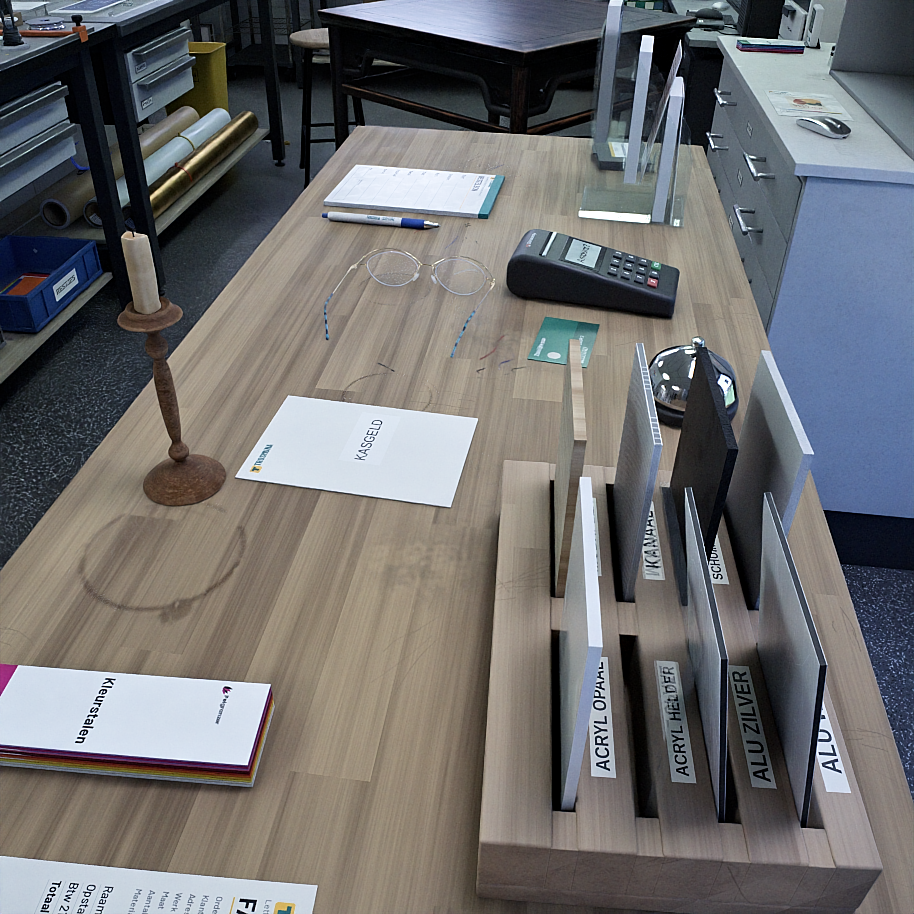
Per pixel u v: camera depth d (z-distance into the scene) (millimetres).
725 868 356
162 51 2714
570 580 407
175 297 2971
